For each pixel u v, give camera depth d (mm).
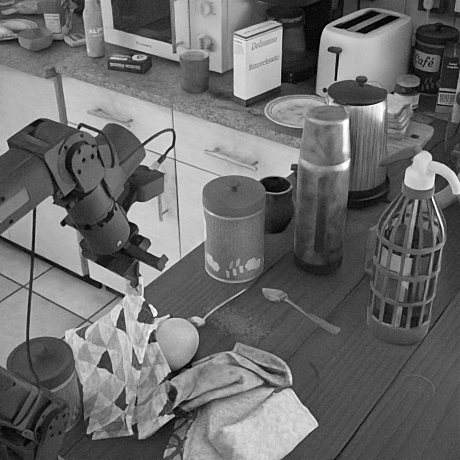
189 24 2100
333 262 1348
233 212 1255
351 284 1333
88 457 1023
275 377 1077
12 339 2578
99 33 2216
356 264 1382
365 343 1206
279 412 1032
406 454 1022
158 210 2223
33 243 929
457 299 1296
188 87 2022
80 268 2684
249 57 1884
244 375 1042
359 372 1152
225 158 1958
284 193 1412
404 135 1763
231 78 2116
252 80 1927
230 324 1247
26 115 2445
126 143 881
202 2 2010
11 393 847
